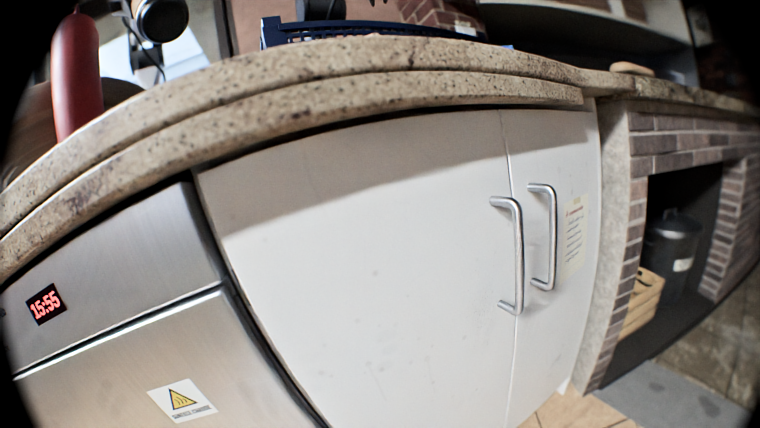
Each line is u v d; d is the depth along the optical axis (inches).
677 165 12.07
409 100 6.05
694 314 20.87
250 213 6.21
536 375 16.75
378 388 9.69
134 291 5.01
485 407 14.36
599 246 17.98
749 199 13.28
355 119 7.44
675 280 23.29
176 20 5.52
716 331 16.69
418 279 9.07
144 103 3.31
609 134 13.40
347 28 9.23
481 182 9.25
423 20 23.85
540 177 10.82
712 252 20.13
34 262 4.86
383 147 7.33
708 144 11.16
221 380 6.63
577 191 12.82
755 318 12.22
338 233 7.43
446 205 8.80
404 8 25.17
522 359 14.57
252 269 6.58
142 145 3.61
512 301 12.06
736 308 16.33
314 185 6.78
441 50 5.87
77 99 3.17
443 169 8.39
